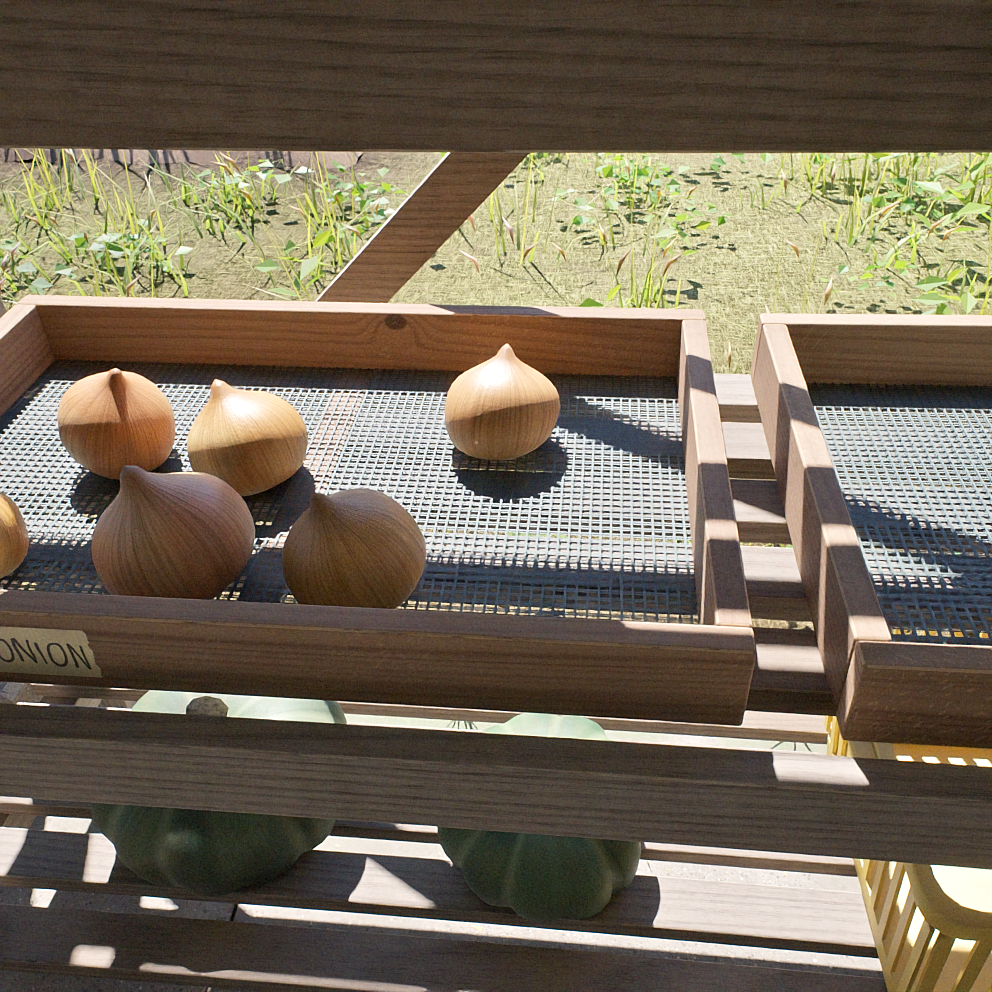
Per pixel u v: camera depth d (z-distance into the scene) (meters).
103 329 0.713
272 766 0.445
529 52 0.247
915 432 0.622
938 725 0.422
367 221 2.384
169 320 0.703
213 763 0.448
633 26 0.241
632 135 0.257
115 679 0.467
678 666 0.422
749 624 0.426
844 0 0.233
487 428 0.579
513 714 0.889
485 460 0.636
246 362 0.718
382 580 0.473
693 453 0.551
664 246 2.077
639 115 0.253
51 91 0.266
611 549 0.538
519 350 0.688
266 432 0.559
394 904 0.742
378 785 0.446
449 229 0.700
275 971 0.703
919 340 0.650
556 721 0.774
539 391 0.589
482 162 0.668
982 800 0.409
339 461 0.614
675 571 0.522
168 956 0.714
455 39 0.247
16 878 0.772
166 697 0.778
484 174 0.673
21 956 0.718
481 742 0.440
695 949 0.870
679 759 0.429
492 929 0.890
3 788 0.478
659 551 0.538
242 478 0.561
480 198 0.684
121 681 0.467
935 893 0.557
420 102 0.257
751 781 0.419
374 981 0.695
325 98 0.259
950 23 0.234
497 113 0.257
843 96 0.246
